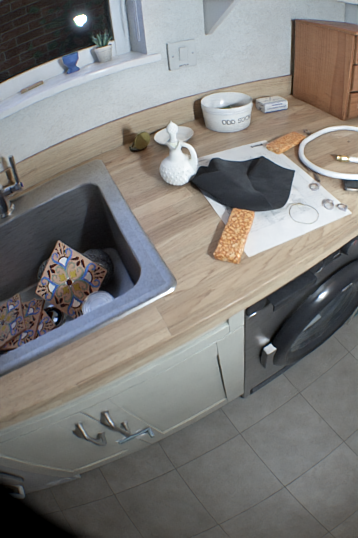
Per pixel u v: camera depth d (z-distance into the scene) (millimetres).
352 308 1031
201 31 745
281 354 815
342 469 881
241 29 804
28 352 381
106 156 783
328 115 929
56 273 658
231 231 540
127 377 508
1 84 602
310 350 1023
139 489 843
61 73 707
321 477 869
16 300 672
